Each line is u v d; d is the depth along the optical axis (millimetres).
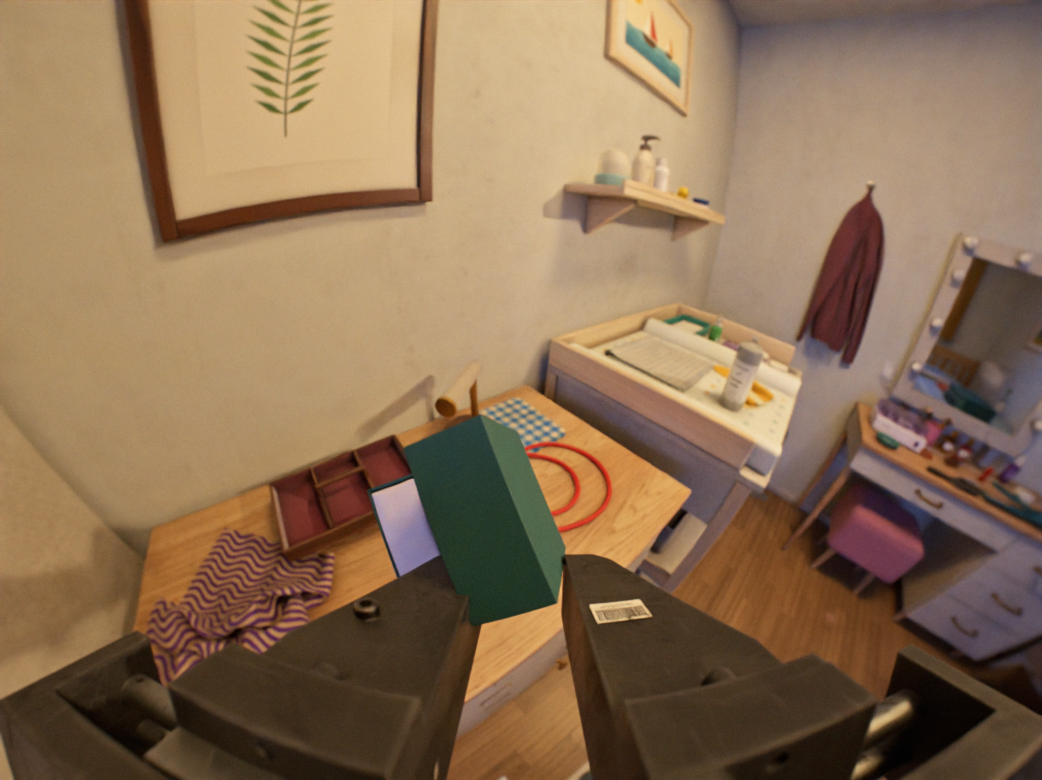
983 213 459
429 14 302
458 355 681
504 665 279
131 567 272
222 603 258
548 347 867
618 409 708
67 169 132
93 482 244
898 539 699
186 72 171
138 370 273
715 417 535
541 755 576
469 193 534
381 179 415
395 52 318
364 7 252
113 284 216
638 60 596
